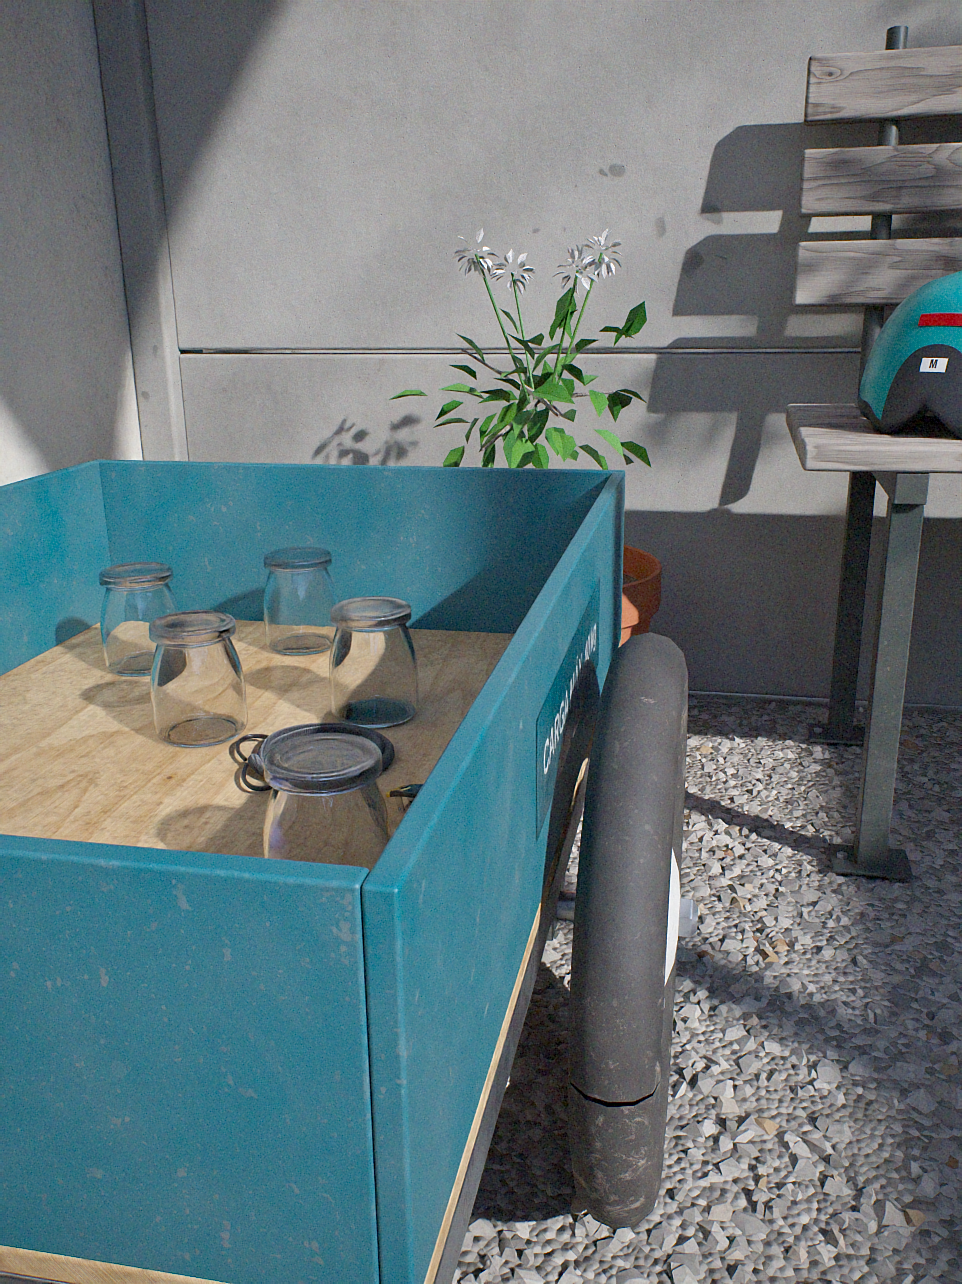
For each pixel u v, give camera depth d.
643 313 1.305
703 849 1.251
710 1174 0.801
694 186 1.501
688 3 1.440
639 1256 0.741
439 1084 0.398
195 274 1.678
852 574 1.466
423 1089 0.375
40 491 1.050
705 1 1.436
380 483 1.091
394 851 0.353
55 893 0.358
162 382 1.706
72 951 0.363
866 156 1.363
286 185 1.611
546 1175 0.807
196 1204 0.385
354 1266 0.379
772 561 1.626
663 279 1.544
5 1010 0.377
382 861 0.347
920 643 1.618
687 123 1.481
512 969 0.544
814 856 1.242
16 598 1.022
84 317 1.580
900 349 1.120
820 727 1.567
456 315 1.616
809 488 1.585
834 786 1.411
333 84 1.558
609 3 1.459
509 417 1.419
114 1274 0.403
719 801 1.367
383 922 0.336
